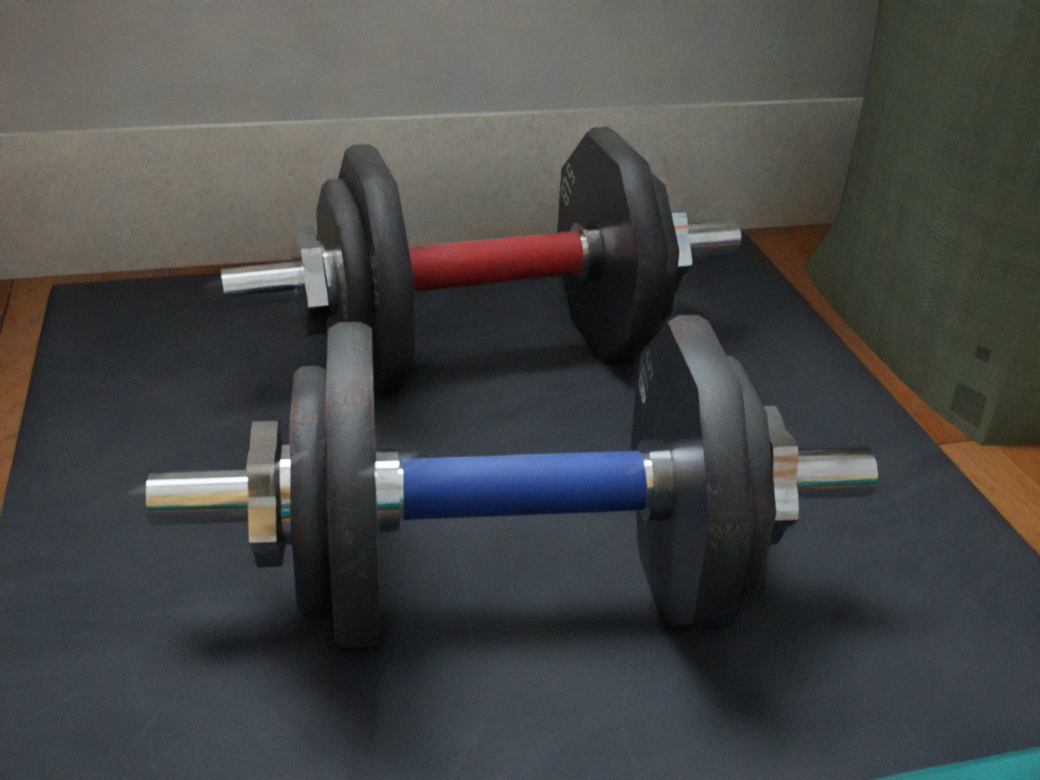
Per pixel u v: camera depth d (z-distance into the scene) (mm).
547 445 722
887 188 800
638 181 725
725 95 966
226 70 859
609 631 587
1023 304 725
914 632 596
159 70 848
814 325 866
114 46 831
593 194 776
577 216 811
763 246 996
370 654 567
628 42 921
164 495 534
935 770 424
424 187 931
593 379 789
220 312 845
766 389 787
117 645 565
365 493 483
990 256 724
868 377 806
